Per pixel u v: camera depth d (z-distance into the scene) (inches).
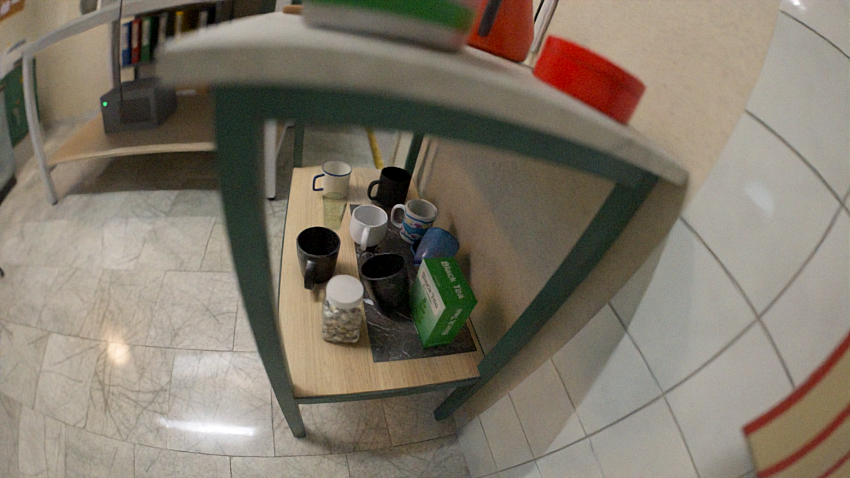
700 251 9.54
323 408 27.98
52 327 17.84
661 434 10.08
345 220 31.30
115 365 20.95
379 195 34.32
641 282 12.51
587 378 15.20
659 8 9.19
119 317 24.81
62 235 26.42
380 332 23.09
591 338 15.28
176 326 27.87
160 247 34.15
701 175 9.52
